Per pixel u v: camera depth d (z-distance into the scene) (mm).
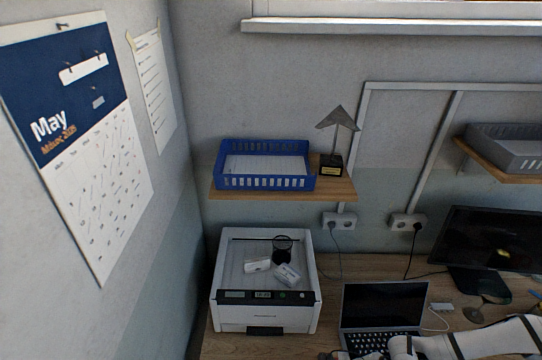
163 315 866
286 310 1031
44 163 385
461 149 1133
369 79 980
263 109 1048
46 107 387
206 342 1102
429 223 1370
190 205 1162
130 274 647
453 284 1326
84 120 468
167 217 888
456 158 1157
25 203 359
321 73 970
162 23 819
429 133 1095
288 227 1399
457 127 1078
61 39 413
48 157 392
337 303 1242
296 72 970
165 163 862
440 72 963
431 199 1284
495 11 921
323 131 1096
